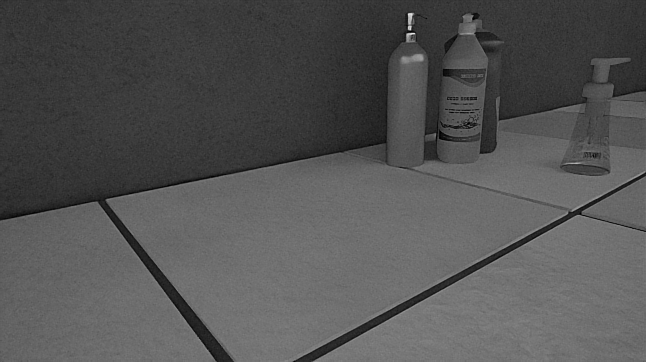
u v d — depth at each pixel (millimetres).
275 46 788
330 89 890
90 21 598
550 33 1412
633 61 1939
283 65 808
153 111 679
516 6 1252
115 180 666
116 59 629
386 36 956
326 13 842
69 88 601
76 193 636
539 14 1342
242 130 784
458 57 759
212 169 764
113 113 643
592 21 1587
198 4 685
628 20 1797
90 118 625
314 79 859
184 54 689
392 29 962
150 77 664
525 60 1351
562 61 1509
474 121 786
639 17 1866
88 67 609
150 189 703
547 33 1399
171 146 709
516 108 1382
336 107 911
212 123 745
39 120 587
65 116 605
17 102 567
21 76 564
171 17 664
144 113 671
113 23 617
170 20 664
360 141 978
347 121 940
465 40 763
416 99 760
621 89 1924
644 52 2002
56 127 601
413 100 759
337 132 929
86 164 636
